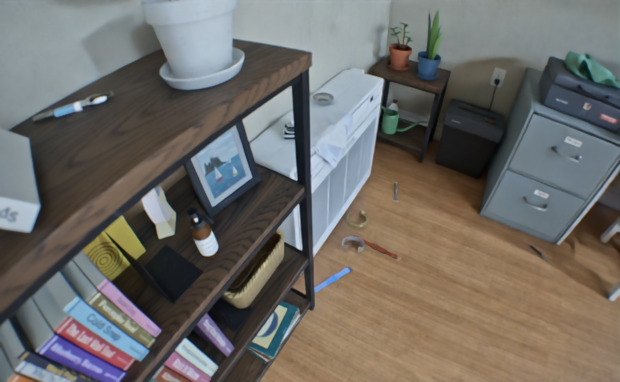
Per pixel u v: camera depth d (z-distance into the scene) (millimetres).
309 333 1113
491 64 1568
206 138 357
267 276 814
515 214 1427
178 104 368
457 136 1661
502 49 1483
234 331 714
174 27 332
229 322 736
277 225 634
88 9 406
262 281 792
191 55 366
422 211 1580
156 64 478
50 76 393
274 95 462
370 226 1508
